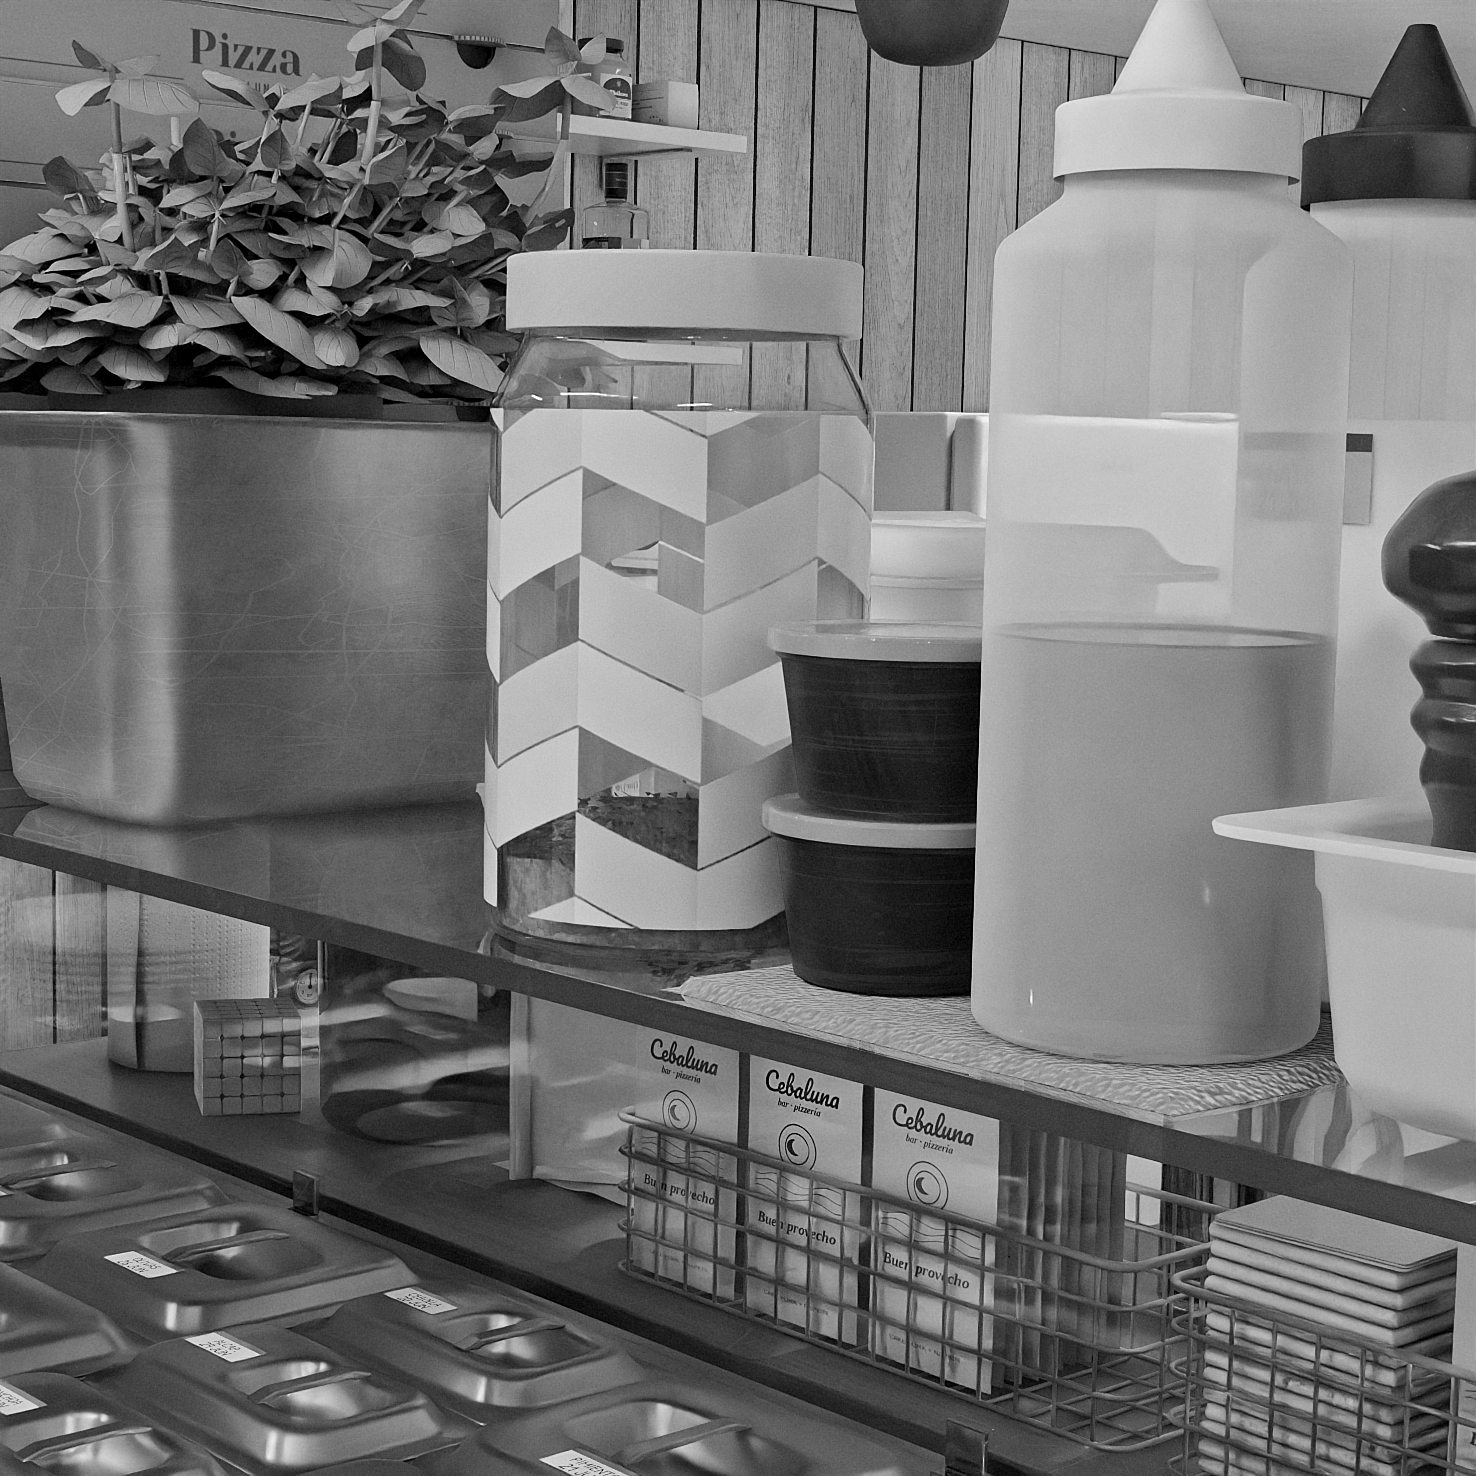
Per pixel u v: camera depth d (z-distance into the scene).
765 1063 1.333
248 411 1.003
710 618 0.757
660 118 4.042
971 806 0.708
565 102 1.093
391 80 1.204
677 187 4.288
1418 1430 1.086
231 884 0.887
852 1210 1.294
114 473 0.974
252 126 1.155
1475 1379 1.033
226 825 1.020
